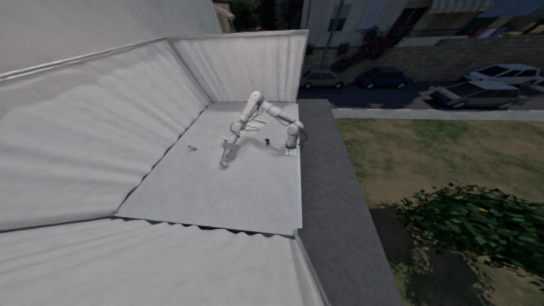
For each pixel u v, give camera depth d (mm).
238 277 306
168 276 295
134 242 449
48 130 523
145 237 494
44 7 512
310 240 1189
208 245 472
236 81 1306
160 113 983
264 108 807
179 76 1118
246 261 379
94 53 607
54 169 542
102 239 441
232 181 847
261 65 1123
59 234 456
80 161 609
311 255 1117
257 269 358
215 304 230
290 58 1055
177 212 730
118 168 753
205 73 1249
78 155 600
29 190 494
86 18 619
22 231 475
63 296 225
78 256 335
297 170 884
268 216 695
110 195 736
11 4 452
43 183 520
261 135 1142
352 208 1358
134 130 823
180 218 708
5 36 446
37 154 501
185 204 759
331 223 1273
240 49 1013
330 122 2364
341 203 1397
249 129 1206
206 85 1391
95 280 268
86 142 626
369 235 1194
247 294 266
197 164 956
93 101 635
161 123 1006
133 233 525
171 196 796
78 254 340
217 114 1410
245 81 1293
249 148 1042
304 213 1346
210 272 321
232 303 237
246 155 993
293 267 373
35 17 496
